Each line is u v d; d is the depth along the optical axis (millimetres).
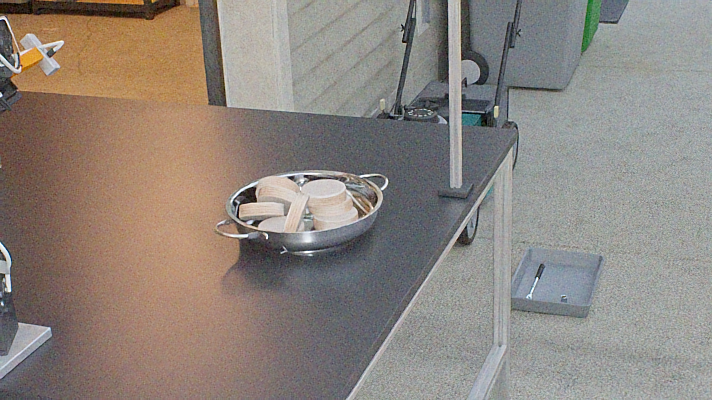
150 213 2231
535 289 3495
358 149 2516
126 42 6594
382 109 4406
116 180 2407
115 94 5636
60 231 2169
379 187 2303
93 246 2098
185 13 7216
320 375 1642
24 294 1928
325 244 1997
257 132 2655
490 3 5247
